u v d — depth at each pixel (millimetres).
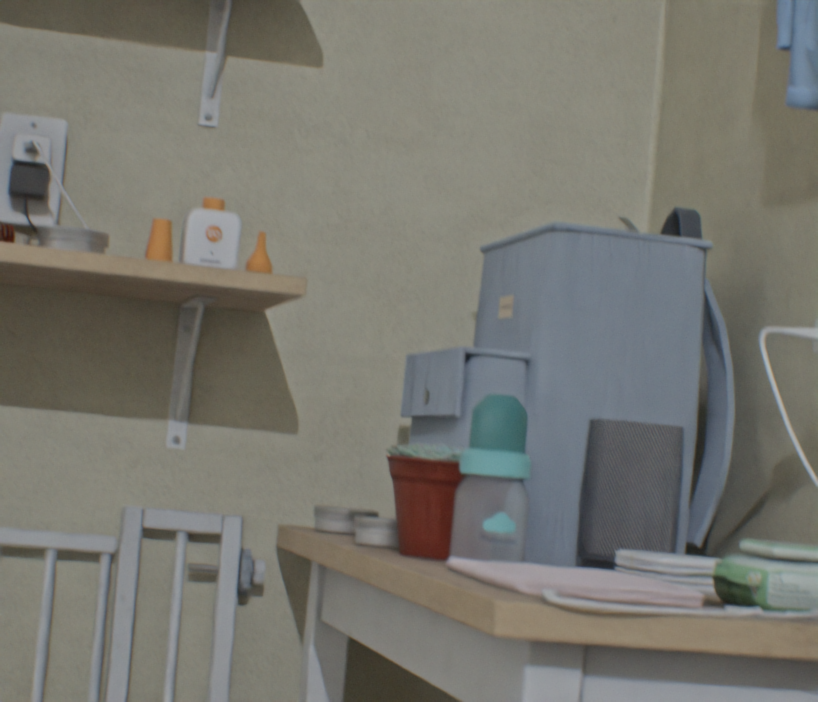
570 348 1769
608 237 1784
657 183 2227
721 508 1937
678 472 1714
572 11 2232
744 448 1896
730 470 1925
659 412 1785
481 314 2003
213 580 2109
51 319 2078
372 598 1794
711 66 2095
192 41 2126
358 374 2156
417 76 2185
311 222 2150
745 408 1904
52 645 2066
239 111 2135
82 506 2079
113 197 2099
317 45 2159
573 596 1330
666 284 1794
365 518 1806
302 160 2150
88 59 2098
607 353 1775
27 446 2067
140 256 2103
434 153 2186
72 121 2092
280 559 2127
